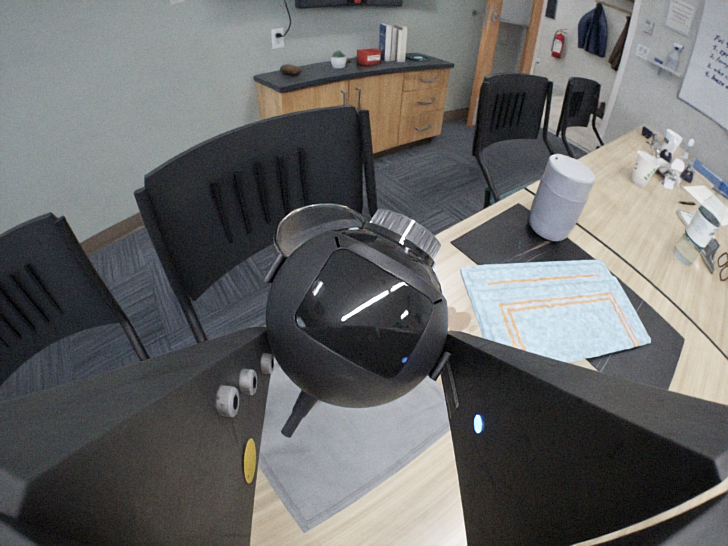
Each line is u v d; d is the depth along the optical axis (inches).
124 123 50.42
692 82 57.24
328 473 11.81
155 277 56.41
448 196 75.84
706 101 56.02
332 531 10.19
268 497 10.95
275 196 26.10
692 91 58.77
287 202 26.76
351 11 63.59
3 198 38.56
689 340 15.73
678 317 17.12
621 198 27.25
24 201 42.67
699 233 18.48
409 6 70.26
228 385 2.46
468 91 105.10
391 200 73.72
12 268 15.08
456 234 21.82
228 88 60.38
